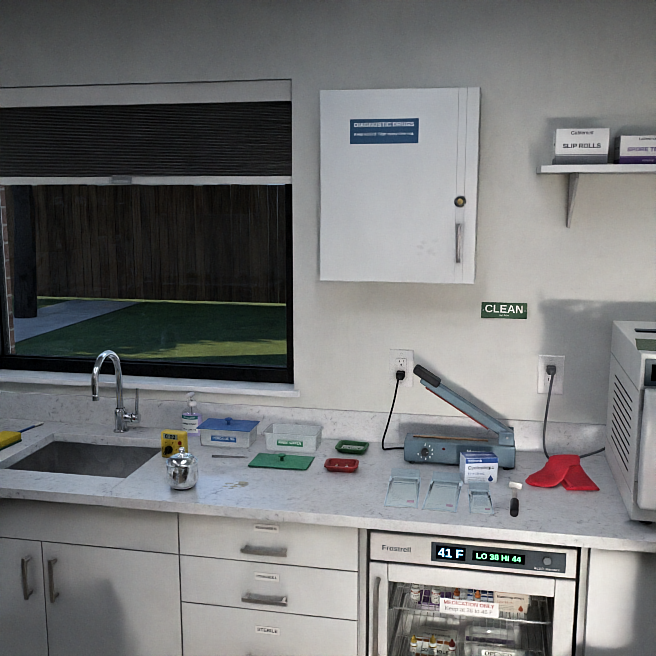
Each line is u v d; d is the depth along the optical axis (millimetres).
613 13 2329
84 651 2348
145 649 2304
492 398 2586
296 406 2728
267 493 2220
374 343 2636
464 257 2344
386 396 2657
